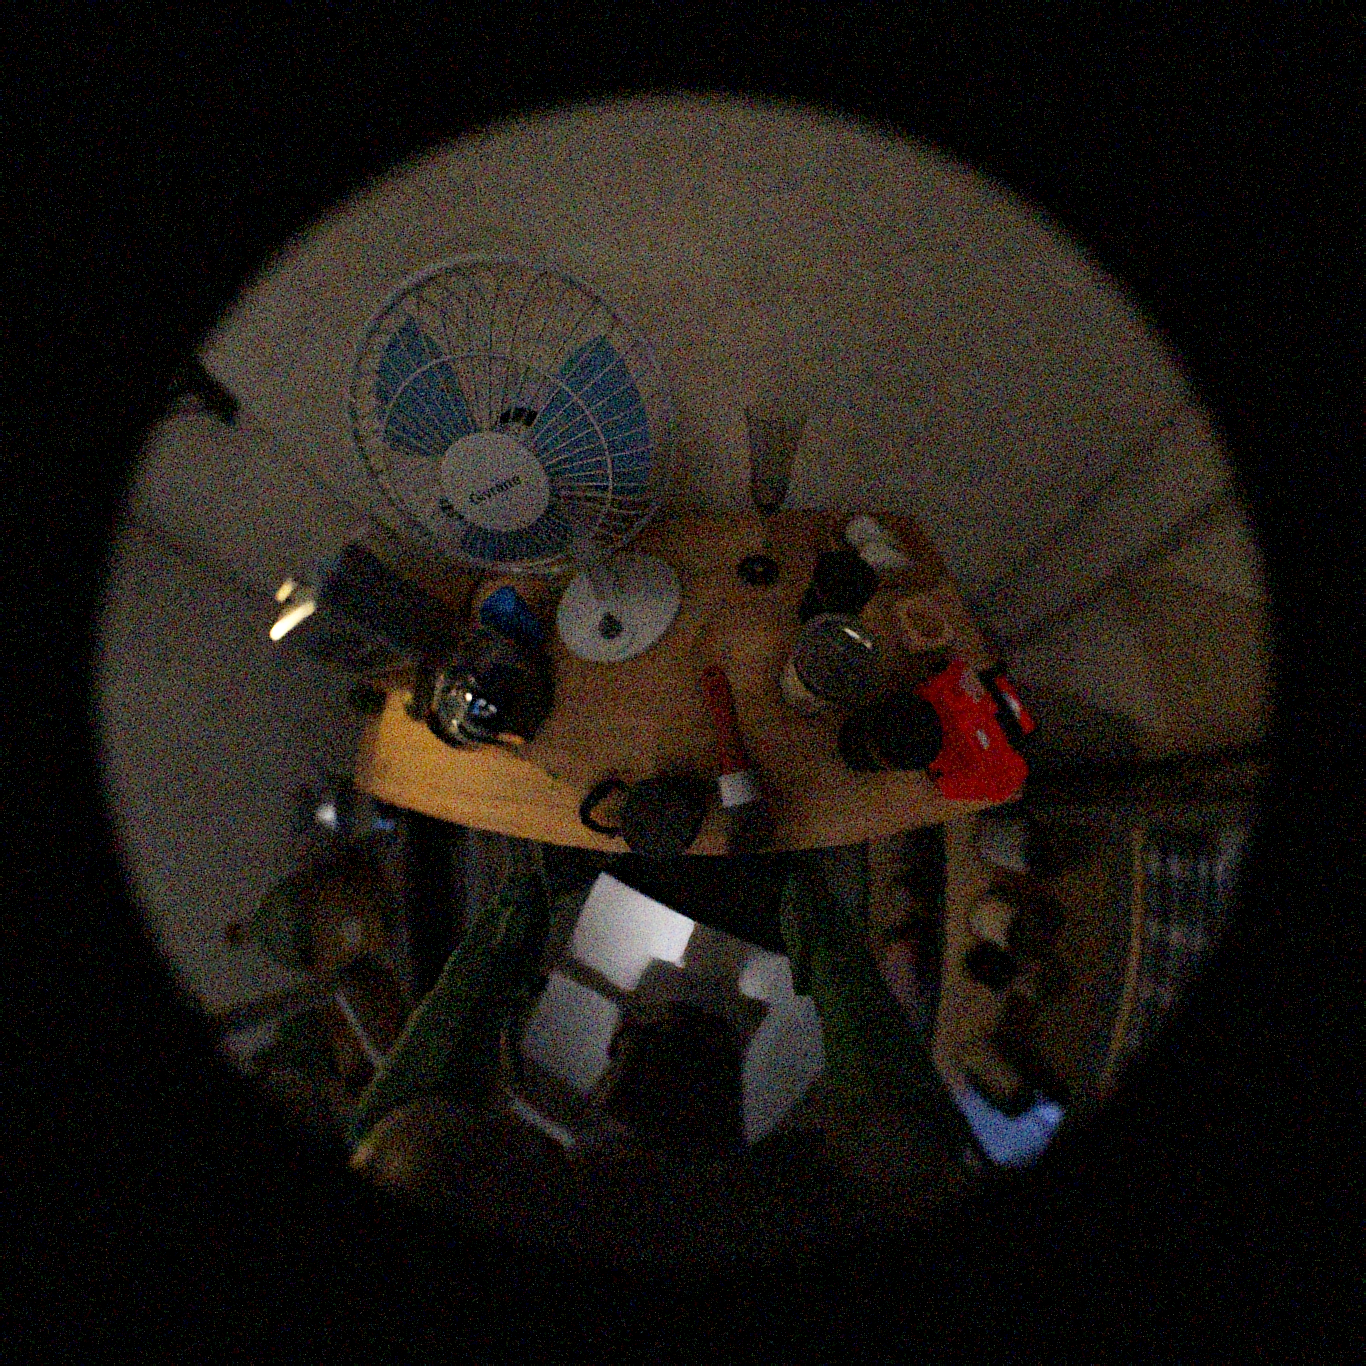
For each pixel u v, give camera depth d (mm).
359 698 386
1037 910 311
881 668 220
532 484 145
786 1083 206
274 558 290
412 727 405
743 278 127
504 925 60
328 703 616
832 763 294
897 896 701
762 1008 279
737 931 358
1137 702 181
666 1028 249
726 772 294
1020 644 496
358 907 394
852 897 859
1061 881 286
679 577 416
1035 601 428
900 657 322
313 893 303
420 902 791
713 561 418
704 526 451
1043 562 380
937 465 299
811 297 136
